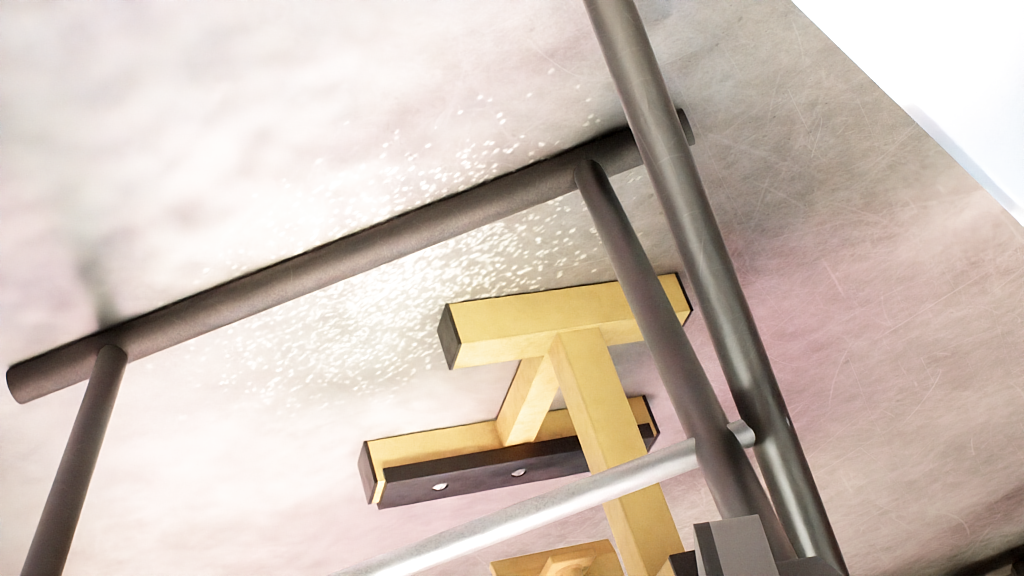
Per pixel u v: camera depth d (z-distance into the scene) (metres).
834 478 2.089
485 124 1.175
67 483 1.032
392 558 0.807
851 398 1.864
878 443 2.025
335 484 1.637
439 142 1.177
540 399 1.525
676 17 1.134
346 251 1.231
